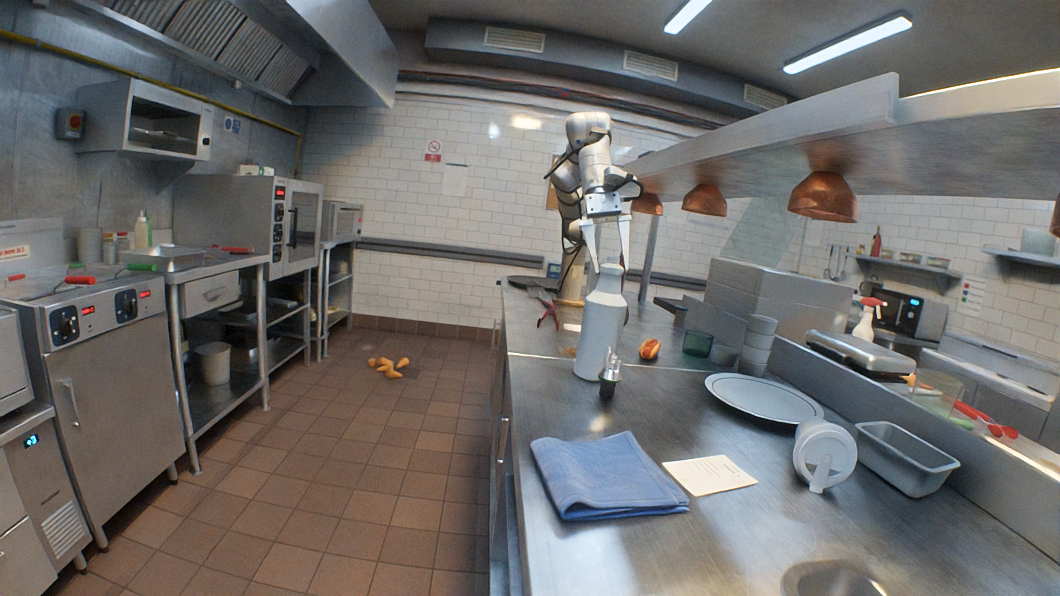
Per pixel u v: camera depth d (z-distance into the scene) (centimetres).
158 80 152.5
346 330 379.6
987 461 40.8
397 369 307.1
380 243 372.5
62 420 75.9
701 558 36.2
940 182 45.6
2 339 56.9
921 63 191.8
